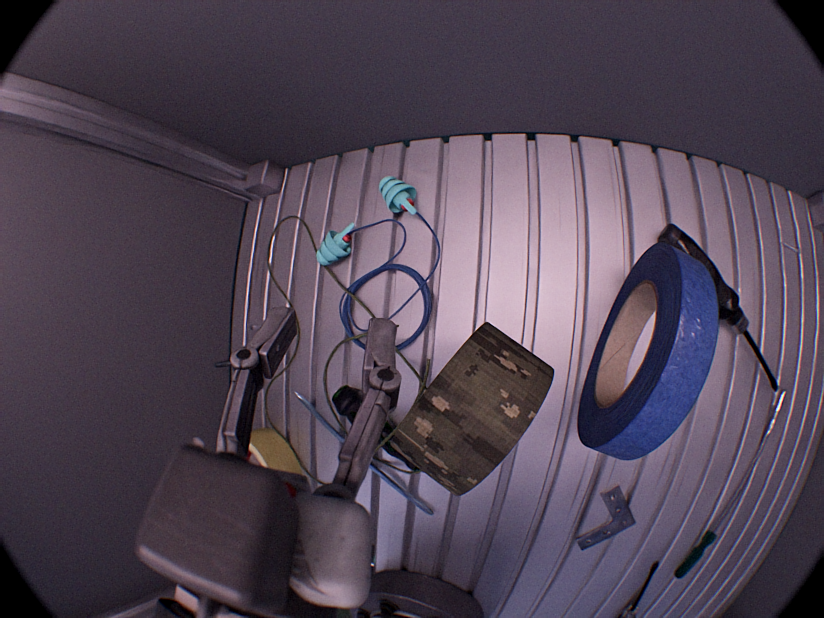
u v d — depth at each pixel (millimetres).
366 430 84
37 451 77
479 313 254
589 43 104
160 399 255
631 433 98
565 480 206
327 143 280
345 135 265
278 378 324
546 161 222
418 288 248
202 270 314
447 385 145
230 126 223
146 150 178
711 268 143
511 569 213
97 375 175
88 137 110
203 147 245
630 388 112
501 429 133
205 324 325
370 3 101
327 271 301
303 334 310
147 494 208
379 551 269
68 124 80
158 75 115
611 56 107
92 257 166
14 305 74
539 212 226
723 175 150
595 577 176
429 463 149
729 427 143
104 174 157
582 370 208
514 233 233
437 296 268
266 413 330
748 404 139
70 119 80
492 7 98
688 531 142
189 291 298
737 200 143
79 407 146
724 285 140
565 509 202
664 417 86
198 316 314
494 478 229
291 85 177
